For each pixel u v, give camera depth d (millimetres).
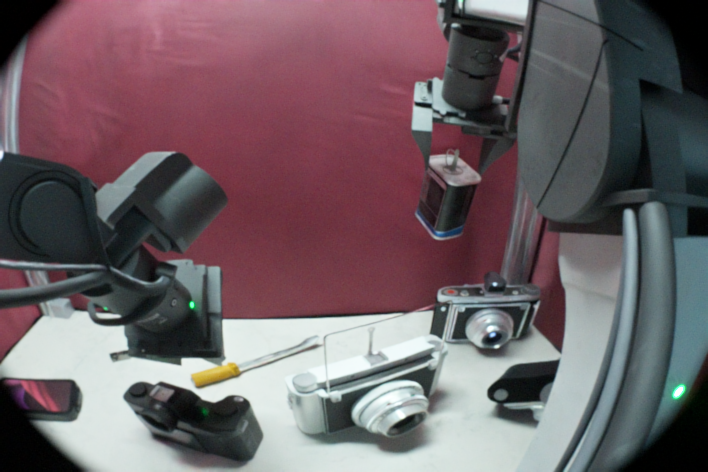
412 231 567
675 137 59
